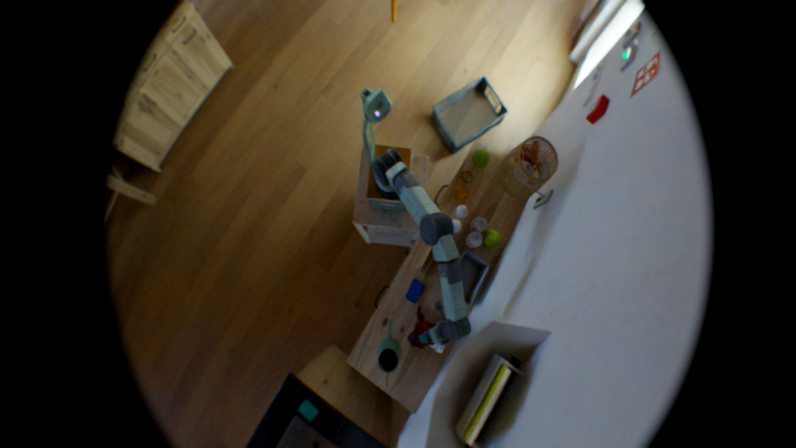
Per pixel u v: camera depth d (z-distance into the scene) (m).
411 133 2.503
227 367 2.103
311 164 2.410
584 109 1.383
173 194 2.303
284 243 2.290
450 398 0.706
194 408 2.026
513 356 0.723
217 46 2.201
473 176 1.533
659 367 0.356
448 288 0.930
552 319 0.720
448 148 2.498
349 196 2.381
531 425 0.564
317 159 2.420
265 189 2.354
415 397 1.336
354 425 1.290
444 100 2.393
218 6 2.655
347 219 2.349
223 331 2.147
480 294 1.437
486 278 1.447
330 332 2.197
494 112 2.573
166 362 2.068
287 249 2.283
